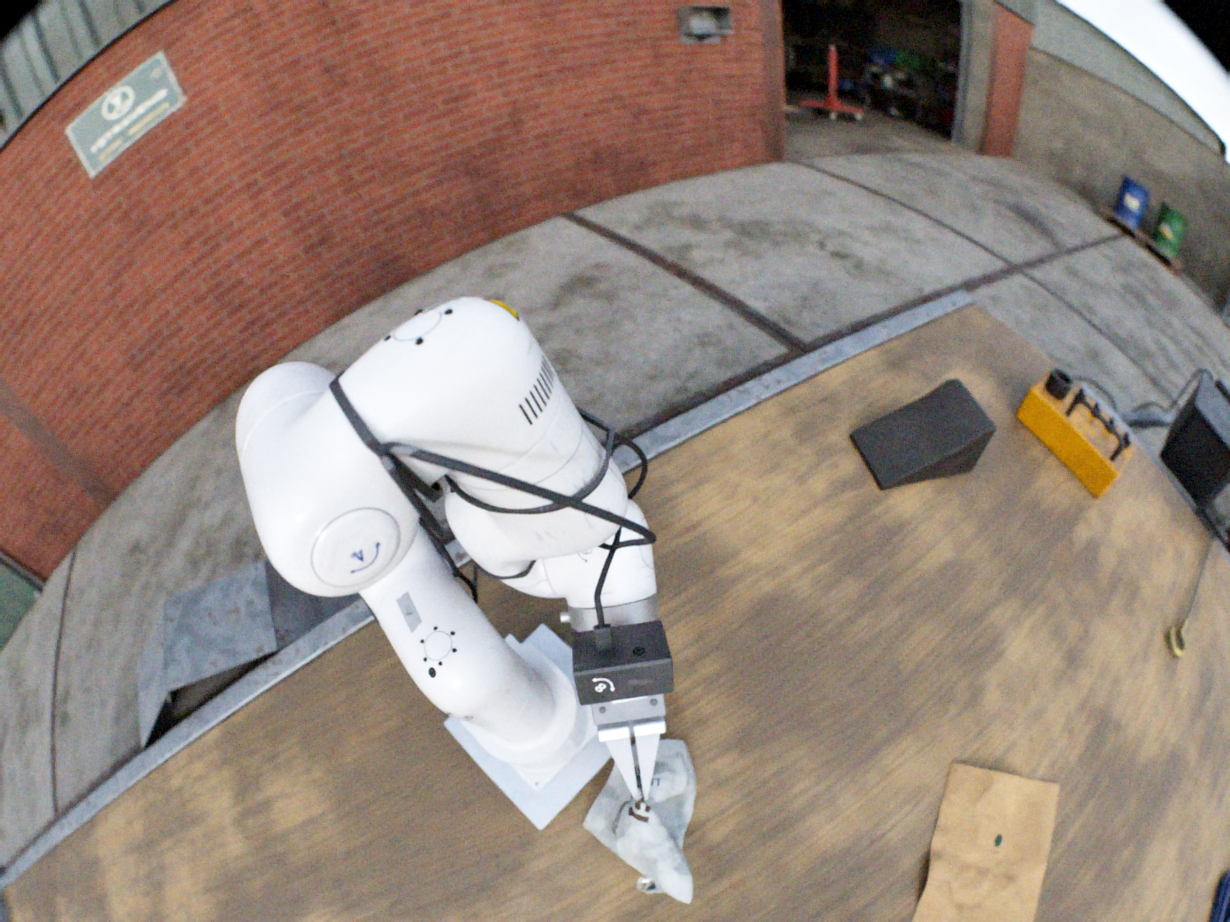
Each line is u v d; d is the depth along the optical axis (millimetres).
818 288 1776
